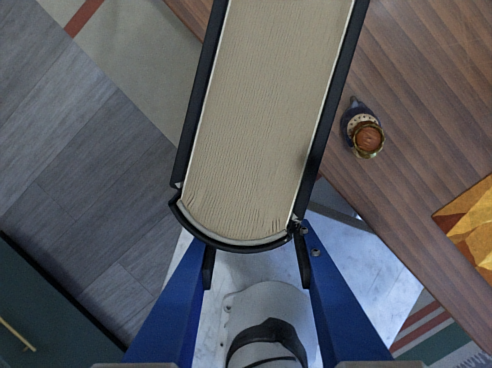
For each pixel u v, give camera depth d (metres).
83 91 1.298
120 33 1.228
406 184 0.495
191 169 0.117
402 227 0.511
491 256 0.504
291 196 0.117
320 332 0.101
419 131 0.476
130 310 1.513
